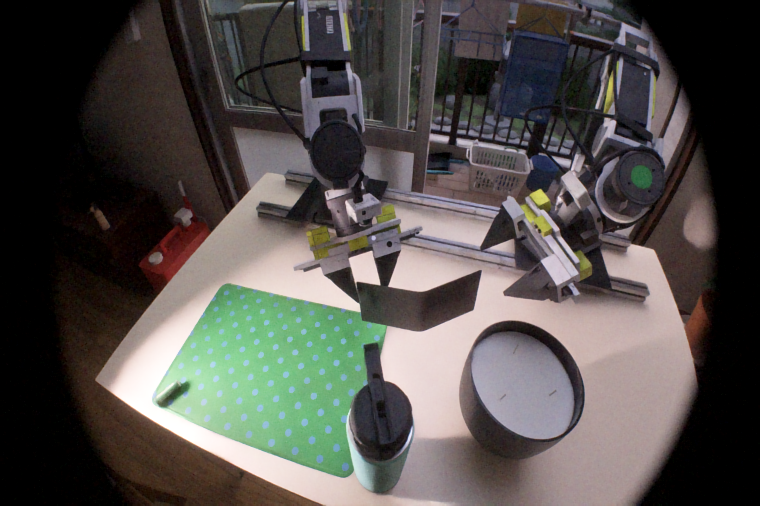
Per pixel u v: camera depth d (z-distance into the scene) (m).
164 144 1.314
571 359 0.398
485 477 0.430
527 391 0.393
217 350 0.565
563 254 0.378
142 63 1.055
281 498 1.015
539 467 0.435
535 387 0.396
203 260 0.726
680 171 0.724
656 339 0.576
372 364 0.318
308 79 0.385
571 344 0.577
